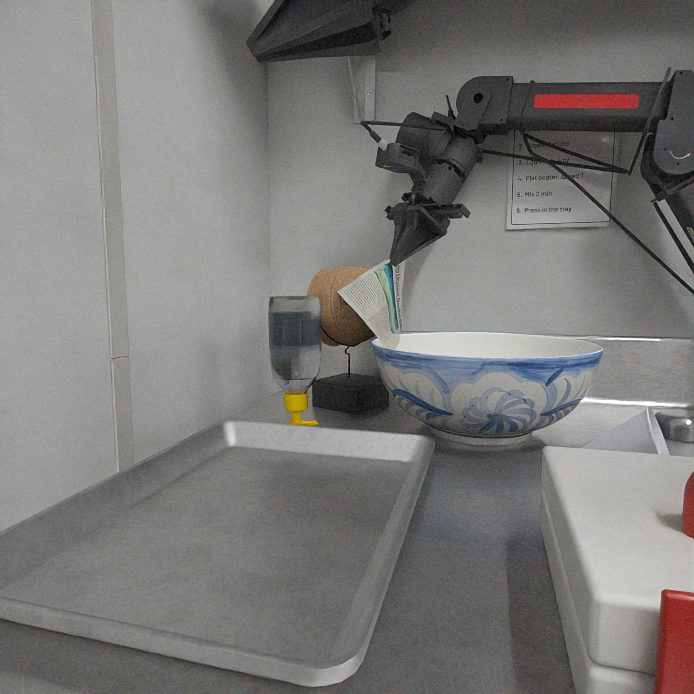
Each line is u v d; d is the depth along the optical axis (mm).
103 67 493
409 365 518
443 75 781
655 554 216
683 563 209
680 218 642
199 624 261
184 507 399
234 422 563
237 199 769
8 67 401
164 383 608
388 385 571
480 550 336
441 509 398
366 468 483
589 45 725
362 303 656
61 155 453
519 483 450
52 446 453
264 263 868
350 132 829
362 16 298
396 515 361
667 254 727
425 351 714
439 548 339
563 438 581
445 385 499
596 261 752
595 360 514
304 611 272
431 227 705
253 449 539
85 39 476
